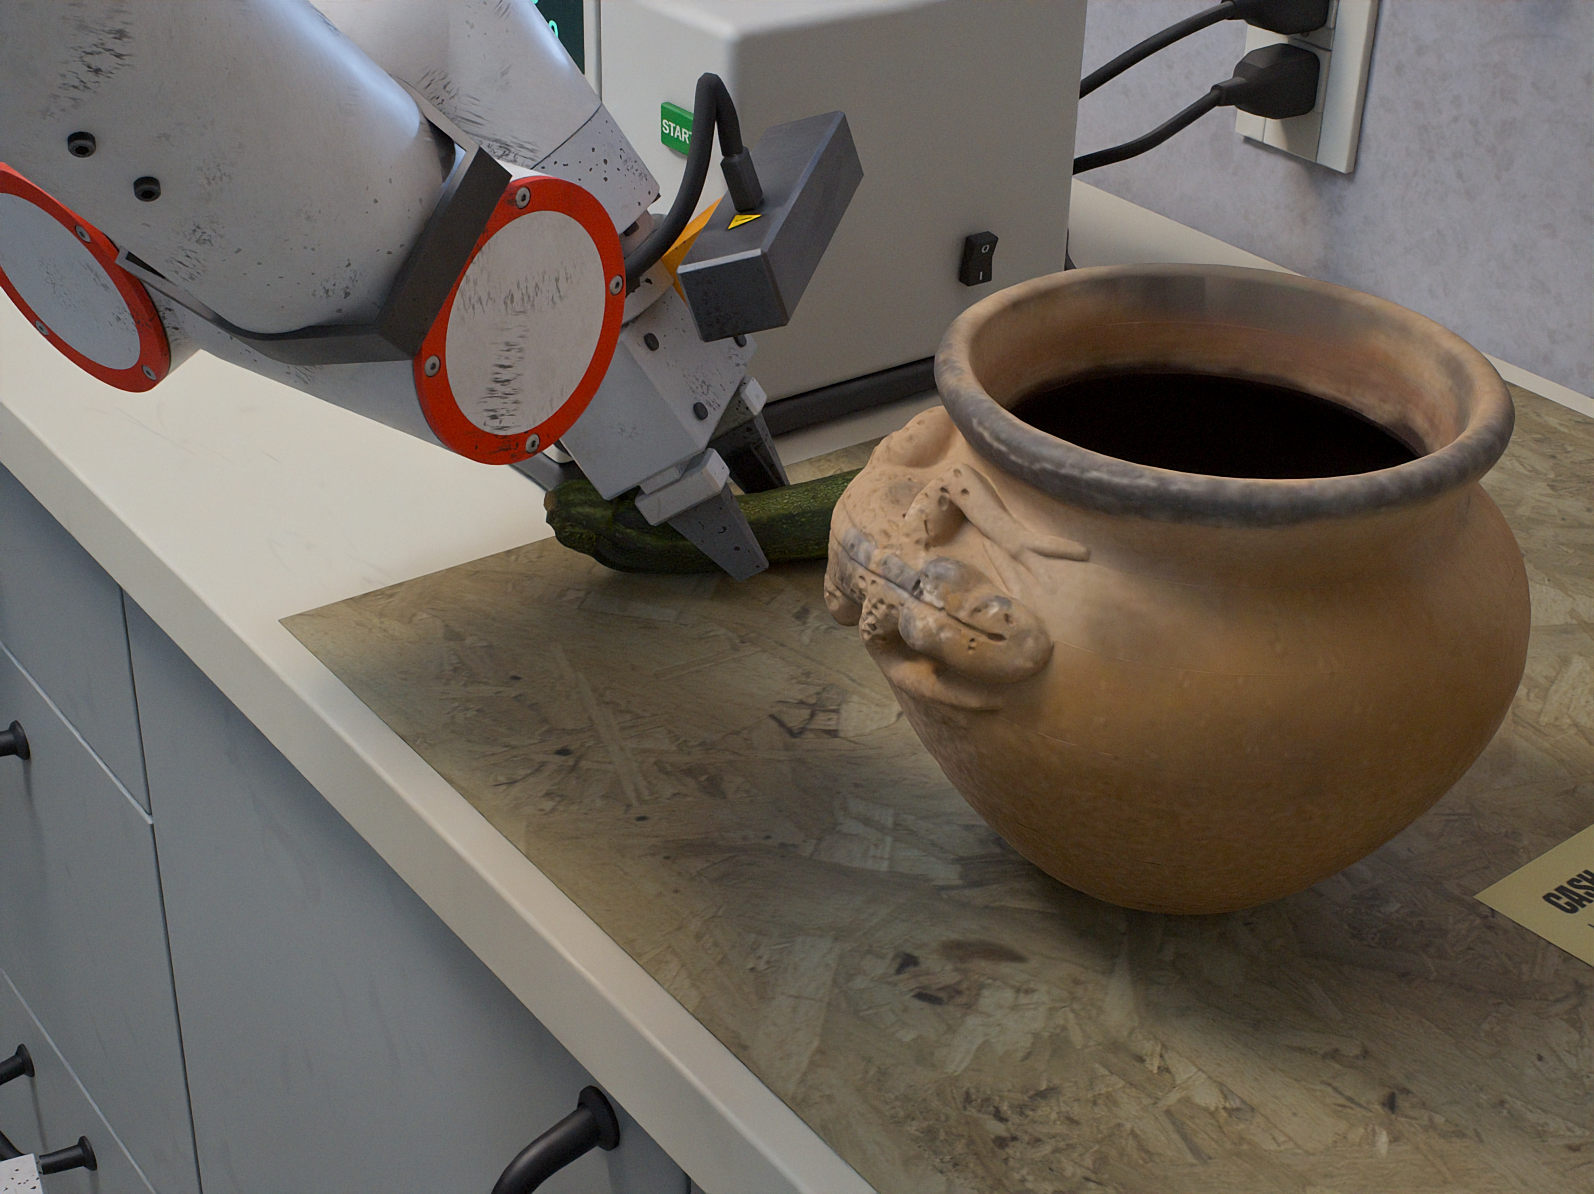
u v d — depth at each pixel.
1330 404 0.662
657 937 0.645
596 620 0.795
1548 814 0.709
